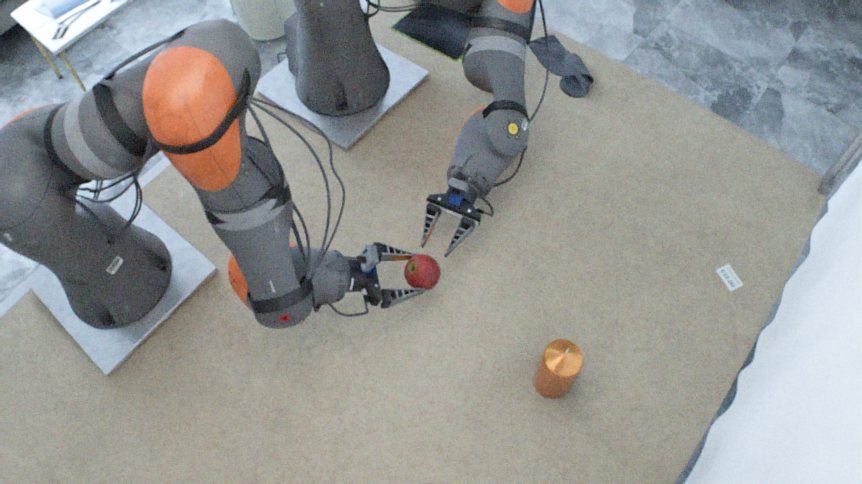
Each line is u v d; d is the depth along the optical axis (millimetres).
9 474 1068
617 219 1324
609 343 1182
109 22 2980
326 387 1153
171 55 722
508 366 1165
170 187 1401
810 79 2652
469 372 1161
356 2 1241
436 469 1072
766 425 816
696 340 1178
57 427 1117
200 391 1153
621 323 1202
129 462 1084
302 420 1122
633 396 1127
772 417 812
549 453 1080
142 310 1207
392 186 1382
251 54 800
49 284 1260
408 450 1090
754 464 731
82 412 1132
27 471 1072
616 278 1252
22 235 900
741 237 1293
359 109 1469
